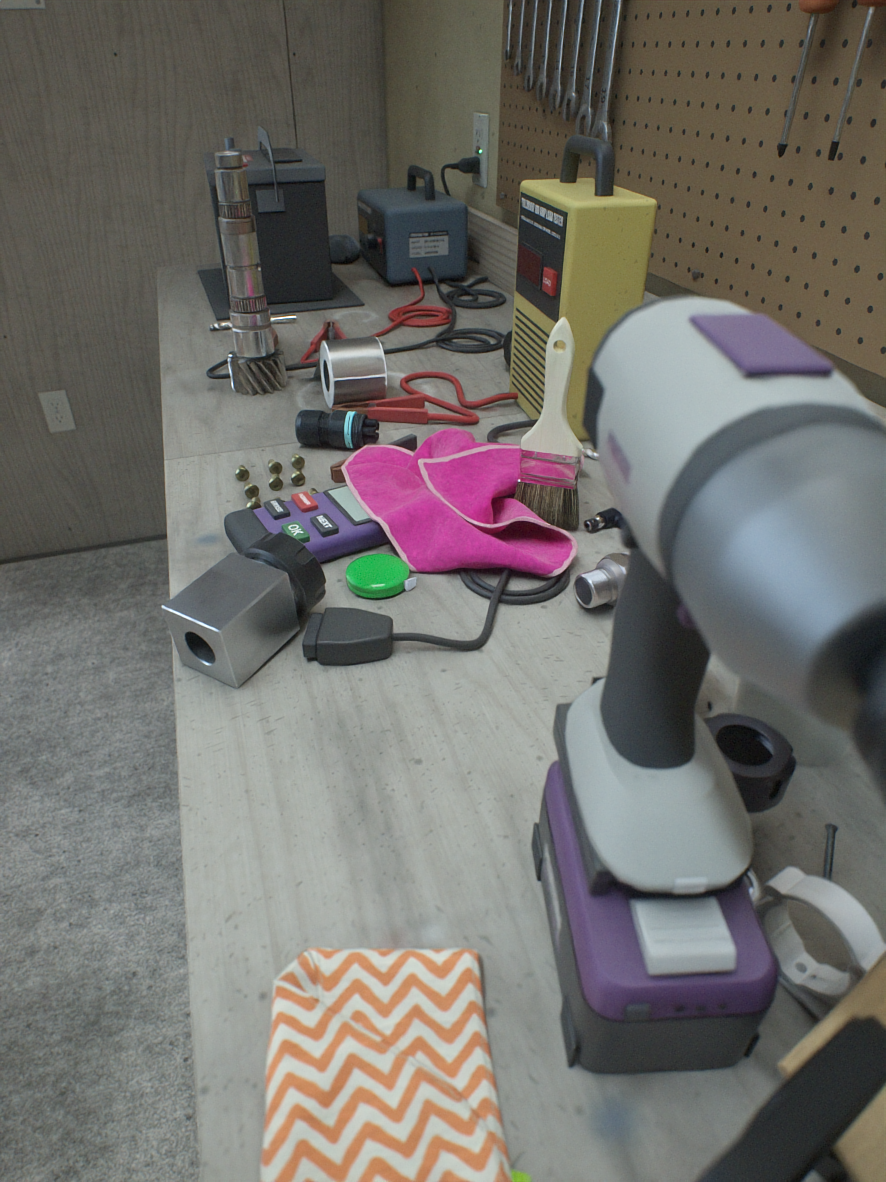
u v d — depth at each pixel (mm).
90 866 1406
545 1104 300
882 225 576
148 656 1895
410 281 1330
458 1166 278
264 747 456
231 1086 305
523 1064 312
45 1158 1027
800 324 675
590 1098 302
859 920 302
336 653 508
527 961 348
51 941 1285
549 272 722
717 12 699
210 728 469
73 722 1709
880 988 255
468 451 667
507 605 571
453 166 1342
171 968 1249
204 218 1886
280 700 489
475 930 361
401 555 607
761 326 217
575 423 791
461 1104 296
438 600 577
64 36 1605
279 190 1131
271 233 1166
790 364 191
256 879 383
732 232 737
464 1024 321
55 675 1838
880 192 572
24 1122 1063
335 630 514
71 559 2257
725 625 170
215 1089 304
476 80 1311
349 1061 304
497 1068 311
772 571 157
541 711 480
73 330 1938
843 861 390
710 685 499
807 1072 175
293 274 1208
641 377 223
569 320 724
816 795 425
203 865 390
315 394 920
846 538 149
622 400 231
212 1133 292
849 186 598
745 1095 302
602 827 288
